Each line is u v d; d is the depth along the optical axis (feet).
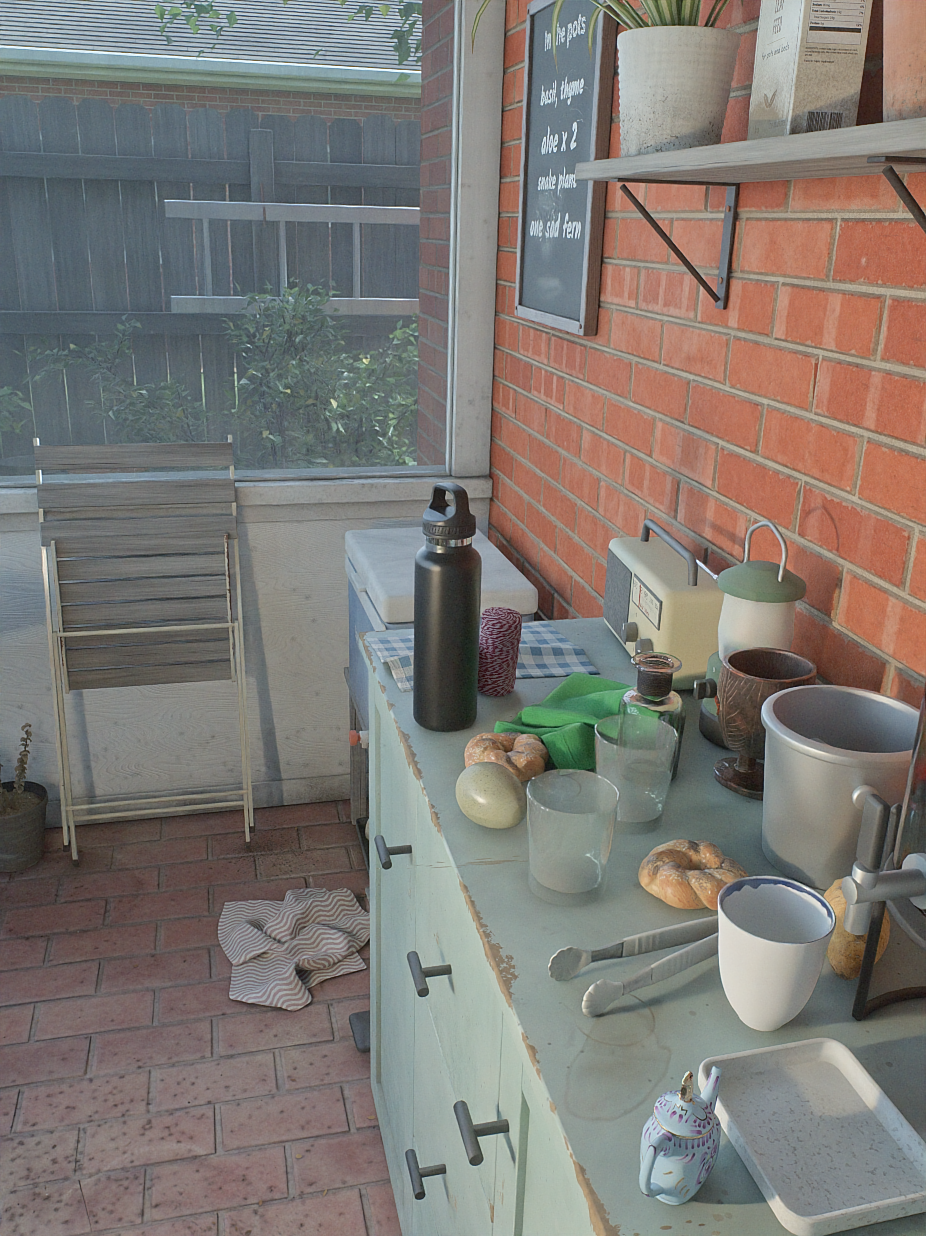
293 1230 5.171
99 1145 5.608
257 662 8.436
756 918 2.596
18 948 7.089
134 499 7.599
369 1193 5.382
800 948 2.340
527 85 6.649
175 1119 5.783
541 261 6.644
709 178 4.015
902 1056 2.446
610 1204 2.055
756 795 3.523
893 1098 2.326
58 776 8.368
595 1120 2.247
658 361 5.189
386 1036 5.213
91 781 8.447
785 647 3.759
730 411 4.511
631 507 5.618
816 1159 2.152
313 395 12.466
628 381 5.564
